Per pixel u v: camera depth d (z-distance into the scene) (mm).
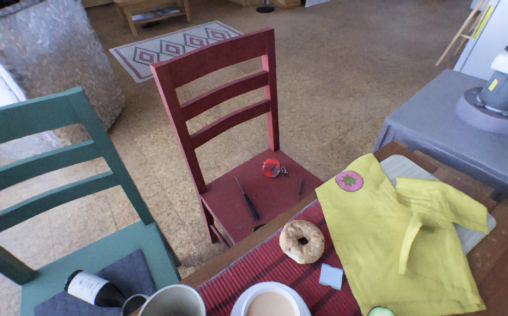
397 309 437
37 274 792
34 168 643
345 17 3635
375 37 3114
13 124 576
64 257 828
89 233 1389
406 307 438
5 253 716
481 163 627
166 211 1473
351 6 3971
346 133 1900
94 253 834
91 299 687
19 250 1333
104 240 865
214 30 3413
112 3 4459
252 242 533
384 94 2247
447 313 430
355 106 2134
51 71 1460
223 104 2209
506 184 611
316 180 1019
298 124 1990
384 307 410
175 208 1485
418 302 442
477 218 549
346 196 604
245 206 943
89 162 1766
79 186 718
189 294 418
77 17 1627
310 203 596
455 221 538
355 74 2504
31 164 634
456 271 472
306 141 1852
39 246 1345
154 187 1597
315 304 448
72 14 1583
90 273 740
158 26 3597
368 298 450
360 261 495
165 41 3200
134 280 768
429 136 699
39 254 1314
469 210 559
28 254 1316
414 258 495
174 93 726
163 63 678
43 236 1385
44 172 661
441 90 854
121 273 783
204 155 1782
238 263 500
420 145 723
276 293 403
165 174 1670
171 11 3528
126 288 753
